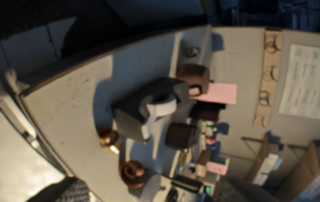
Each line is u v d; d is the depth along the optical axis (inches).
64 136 5.78
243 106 29.88
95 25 39.82
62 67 11.08
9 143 6.76
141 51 9.76
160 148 13.88
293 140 26.16
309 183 18.66
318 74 17.45
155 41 10.97
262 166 25.33
